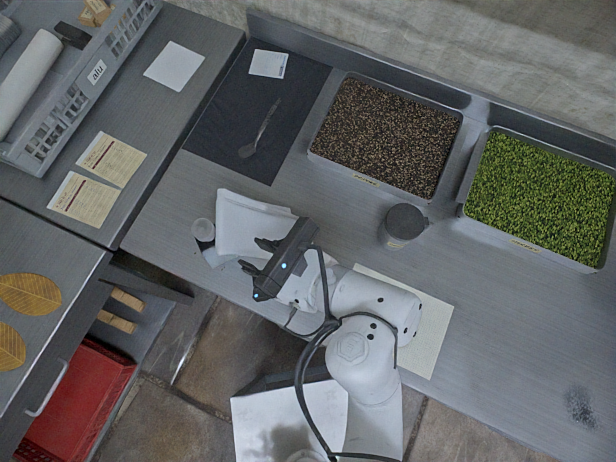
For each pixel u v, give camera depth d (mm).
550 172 866
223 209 686
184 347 1616
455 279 813
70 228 857
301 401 475
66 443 1299
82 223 859
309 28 936
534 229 828
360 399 447
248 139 920
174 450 1498
